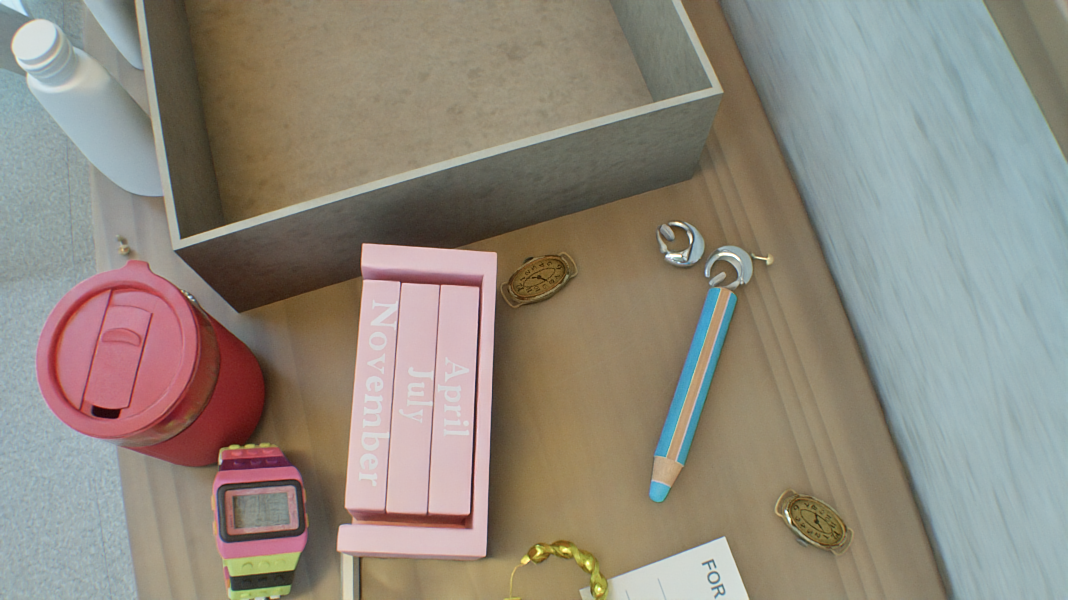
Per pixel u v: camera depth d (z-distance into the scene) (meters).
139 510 0.412
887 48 0.358
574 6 0.507
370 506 0.341
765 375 0.441
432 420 0.372
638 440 0.429
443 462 0.350
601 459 0.425
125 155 0.418
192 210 0.396
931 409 0.399
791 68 0.459
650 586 0.402
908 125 0.359
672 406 0.423
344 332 0.444
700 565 0.406
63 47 0.349
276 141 0.474
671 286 0.455
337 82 0.487
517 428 0.429
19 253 1.406
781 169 0.479
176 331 0.337
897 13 0.343
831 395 0.438
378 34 0.498
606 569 0.408
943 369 0.380
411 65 0.491
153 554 0.405
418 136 0.476
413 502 0.344
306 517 0.363
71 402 0.327
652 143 0.417
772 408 0.435
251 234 0.371
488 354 0.366
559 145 0.389
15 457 1.294
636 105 0.485
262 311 0.446
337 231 0.396
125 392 0.329
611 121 0.384
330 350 0.440
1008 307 0.319
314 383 0.435
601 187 0.447
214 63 0.490
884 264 0.412
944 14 0.311
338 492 0.417
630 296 0.453
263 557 0.351
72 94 0.364
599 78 0.491
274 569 0.357
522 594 0.404
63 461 1.295
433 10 0.504
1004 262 0.315
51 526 1.261
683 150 0.436
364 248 0.373
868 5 0.364
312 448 0.424
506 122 0.480
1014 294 0.314
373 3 0.505
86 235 1.419
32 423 1.312
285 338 0.442
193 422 0.351
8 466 1.289
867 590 0.407
